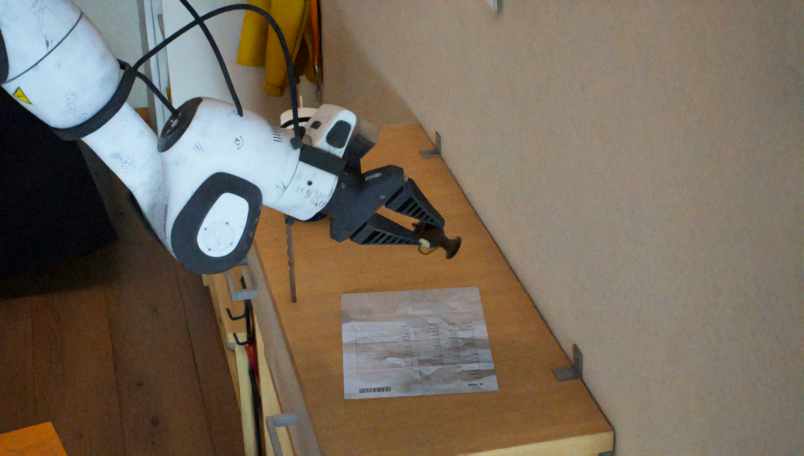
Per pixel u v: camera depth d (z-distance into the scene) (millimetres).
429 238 1766
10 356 3500
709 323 1337
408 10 2372
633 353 1546
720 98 1250
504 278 1939
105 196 3737
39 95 1544
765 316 1220
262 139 1645
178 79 3656
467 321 1846
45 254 3673
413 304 1888
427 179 2209
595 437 1631
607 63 1507
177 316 3633
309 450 1774
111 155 1699
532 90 1772
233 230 1640
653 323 1476
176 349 3499
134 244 3973
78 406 3304
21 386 3384
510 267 1974
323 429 1656
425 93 2331
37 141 3548
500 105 1918
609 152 1536
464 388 1716
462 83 2095
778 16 1127
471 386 1719
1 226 3620
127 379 3394
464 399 1698
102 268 3864
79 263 3890
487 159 2017
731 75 1223
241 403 3051
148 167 1723
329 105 1719
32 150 3555
